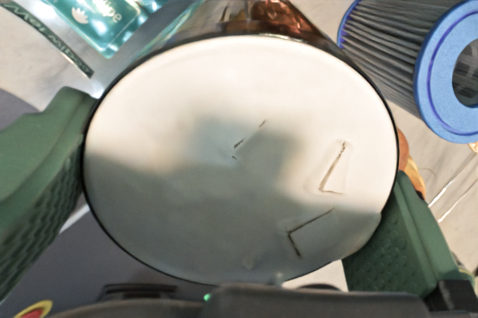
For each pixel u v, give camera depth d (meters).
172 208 0.093
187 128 0.087
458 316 0.076
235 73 0.086
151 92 0.083
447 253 0.102
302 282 0.398
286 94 0.091
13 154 0.068
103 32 0.264
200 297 0.992
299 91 0.092
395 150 0.107
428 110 0.248
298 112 0.093
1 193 0.063
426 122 0.250
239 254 0.103
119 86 0.080
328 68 0.092
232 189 0.096
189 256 0.101
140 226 0.094
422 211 0.113
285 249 0.107
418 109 0.249
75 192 0.090
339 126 0.098
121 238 0.094
